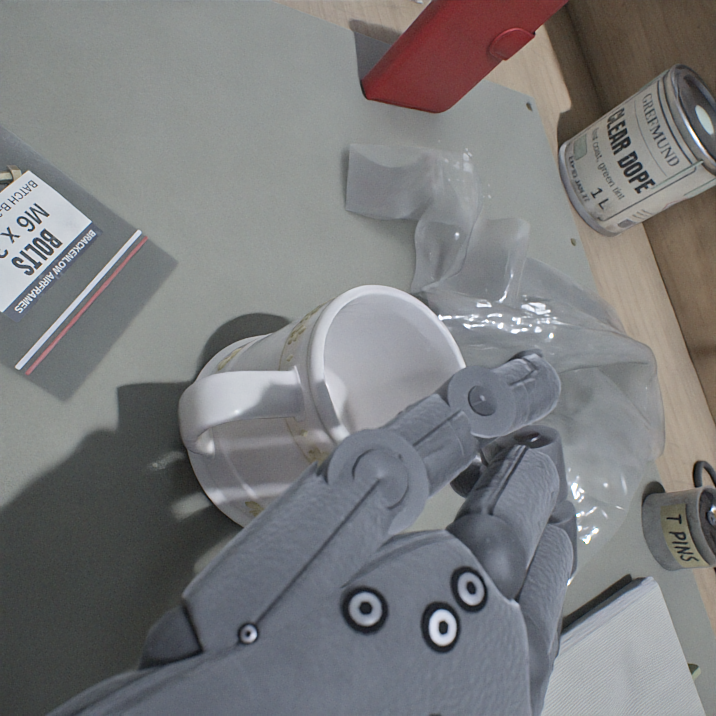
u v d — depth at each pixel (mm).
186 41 361
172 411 287
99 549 251
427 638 107
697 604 501
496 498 136
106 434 266
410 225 432
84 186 295
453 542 122
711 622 512
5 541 233
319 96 416
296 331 242
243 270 335
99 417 267
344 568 112
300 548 112
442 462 137
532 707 144
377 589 110
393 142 449
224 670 98
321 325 228
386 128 449
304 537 114
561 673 359
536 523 137
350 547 115
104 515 256
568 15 730
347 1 475
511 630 120
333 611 107
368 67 459
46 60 304
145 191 314
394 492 126
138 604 254
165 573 263
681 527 464
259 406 212
